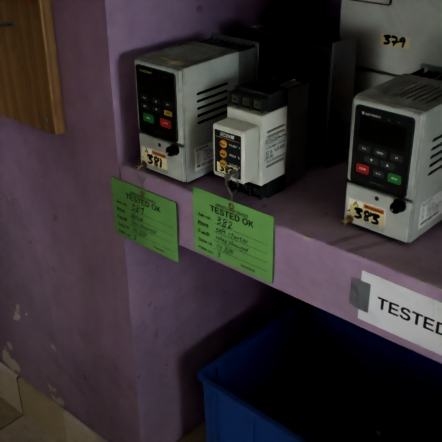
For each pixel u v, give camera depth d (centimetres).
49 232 121.4
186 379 130.7
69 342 130.6
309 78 96.3
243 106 87.1
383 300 78.3
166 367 125.0
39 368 143.1
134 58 98.0
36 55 102.1
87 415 136.3
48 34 99.7
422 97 76.9
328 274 82.5
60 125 106.0
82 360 129.8
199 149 94.4
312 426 135.8
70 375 135.1
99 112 100.3
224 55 92.7
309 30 126.5
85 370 130.4
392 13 97.1
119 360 120.9
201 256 122.8
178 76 87.9
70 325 128.1
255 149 86.7
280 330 133.9
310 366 145.5
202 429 136.5
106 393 128.1
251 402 134.0
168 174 95.7
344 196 91.7
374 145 77.6
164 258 115.6
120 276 111.6
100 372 126.9
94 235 112.4
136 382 119.9
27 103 108.1
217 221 91.4
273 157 89.3
